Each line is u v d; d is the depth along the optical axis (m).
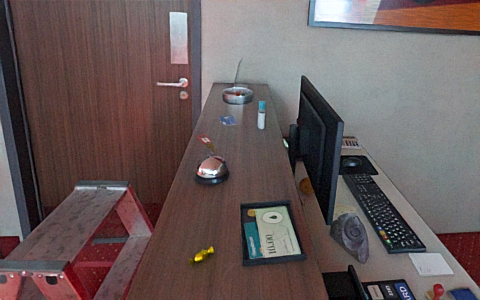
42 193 1.728
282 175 0.760
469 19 1.708
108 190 1.161
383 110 1.792
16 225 1.661
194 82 1.589
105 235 1.847
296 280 0.466
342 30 1.638
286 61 1.638
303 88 1.242
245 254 0.504
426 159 1.922
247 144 0.918
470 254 1.921
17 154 1.560
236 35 1.568
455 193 2.023
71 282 0.809
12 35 1.491
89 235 0.936
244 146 0.904
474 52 1.779
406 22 1.661
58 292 0.810
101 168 1.739
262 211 0.610
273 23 1.579
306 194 1.210
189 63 1.659
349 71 1.702
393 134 1.842
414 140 1.874
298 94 1.694
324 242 0.963
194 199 0.644
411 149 1.887
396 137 1.851
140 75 1.639
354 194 1.203
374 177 1.366
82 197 1.110
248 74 1.628
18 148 1.566
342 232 0.956
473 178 2.012
